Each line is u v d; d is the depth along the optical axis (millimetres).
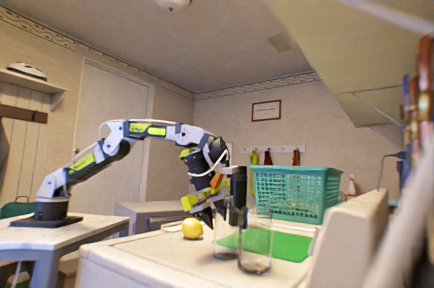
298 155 2997
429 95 475
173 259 596
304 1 473
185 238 790
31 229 741
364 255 306
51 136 2381
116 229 916
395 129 2518
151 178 3349
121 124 740
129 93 3217
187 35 2457
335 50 648
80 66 2622
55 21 2326
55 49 2427
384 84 855
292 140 3106
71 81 2544
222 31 2357
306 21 534
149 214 1687
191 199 597
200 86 3867
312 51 660
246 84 3584
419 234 235
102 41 2651
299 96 3126
